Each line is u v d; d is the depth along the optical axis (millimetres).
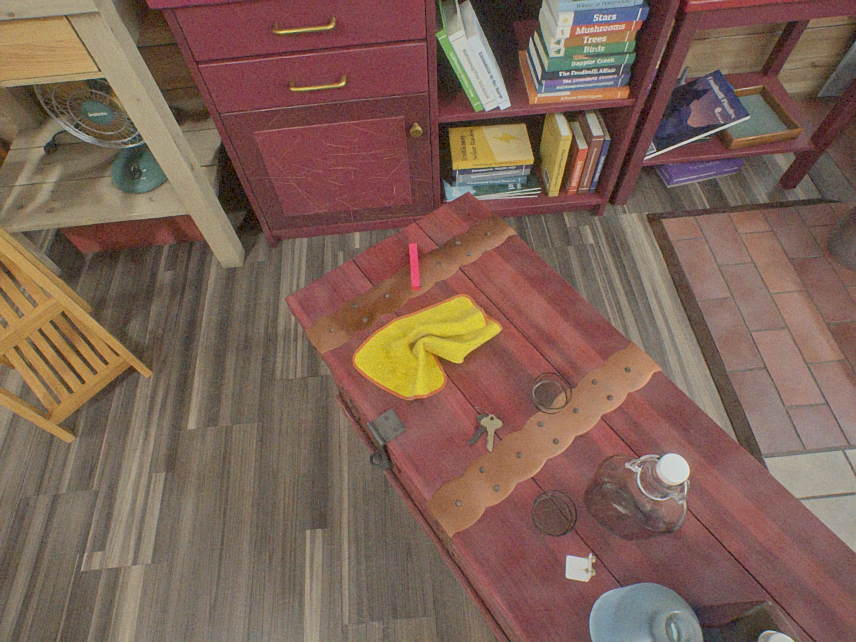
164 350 1417
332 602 1087
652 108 1305
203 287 1520
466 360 789
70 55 967
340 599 1089
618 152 1379
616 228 1564
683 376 1311
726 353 1325
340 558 1130
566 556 644
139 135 1382
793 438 1207
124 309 1493
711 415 1256
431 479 701
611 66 1183
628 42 1142
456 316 824
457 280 865
